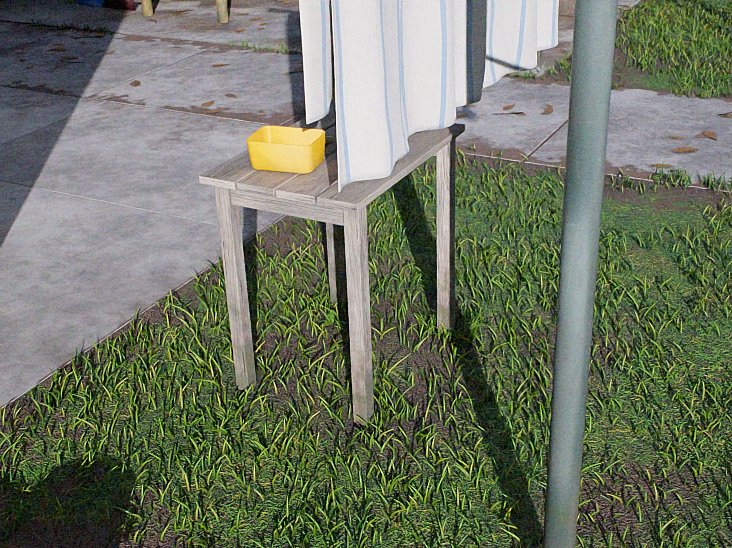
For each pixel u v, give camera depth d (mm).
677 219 3568
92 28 6610
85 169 4238
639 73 5233
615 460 2356
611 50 1443
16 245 3569
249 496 2283
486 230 3542
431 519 2195
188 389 2694
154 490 2287
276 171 2397
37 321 3061
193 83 5362
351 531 2169
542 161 4132
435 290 3151
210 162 4260
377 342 2879
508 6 2491
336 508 2238
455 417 2534
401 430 2433
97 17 6910
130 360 2838
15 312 3118
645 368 2706
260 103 4995
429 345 2853
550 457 1788
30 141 4593
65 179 4140
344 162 1930
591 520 2173
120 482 2348
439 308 2874
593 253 1588
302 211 2333
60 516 2247
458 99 2340
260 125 4683
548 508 1837
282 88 5217
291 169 2375
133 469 2391
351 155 1941
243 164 2448
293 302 3113
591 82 1456
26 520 2239
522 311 3011
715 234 3429
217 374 2706
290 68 5562
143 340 2936
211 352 2862
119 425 2555
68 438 2513
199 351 2869
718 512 2182
